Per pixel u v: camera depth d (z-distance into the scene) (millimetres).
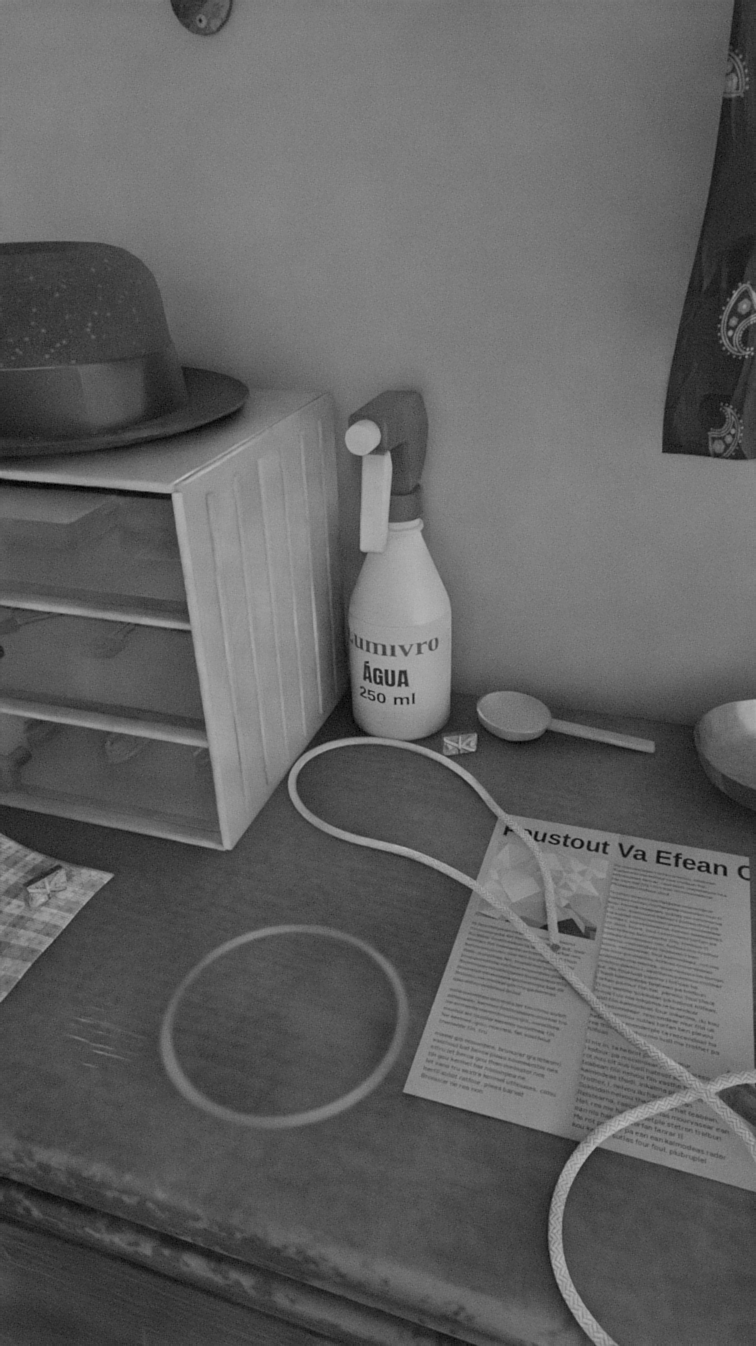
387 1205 317
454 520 580
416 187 497
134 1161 334
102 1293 386
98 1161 334
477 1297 292
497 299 510
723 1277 295
